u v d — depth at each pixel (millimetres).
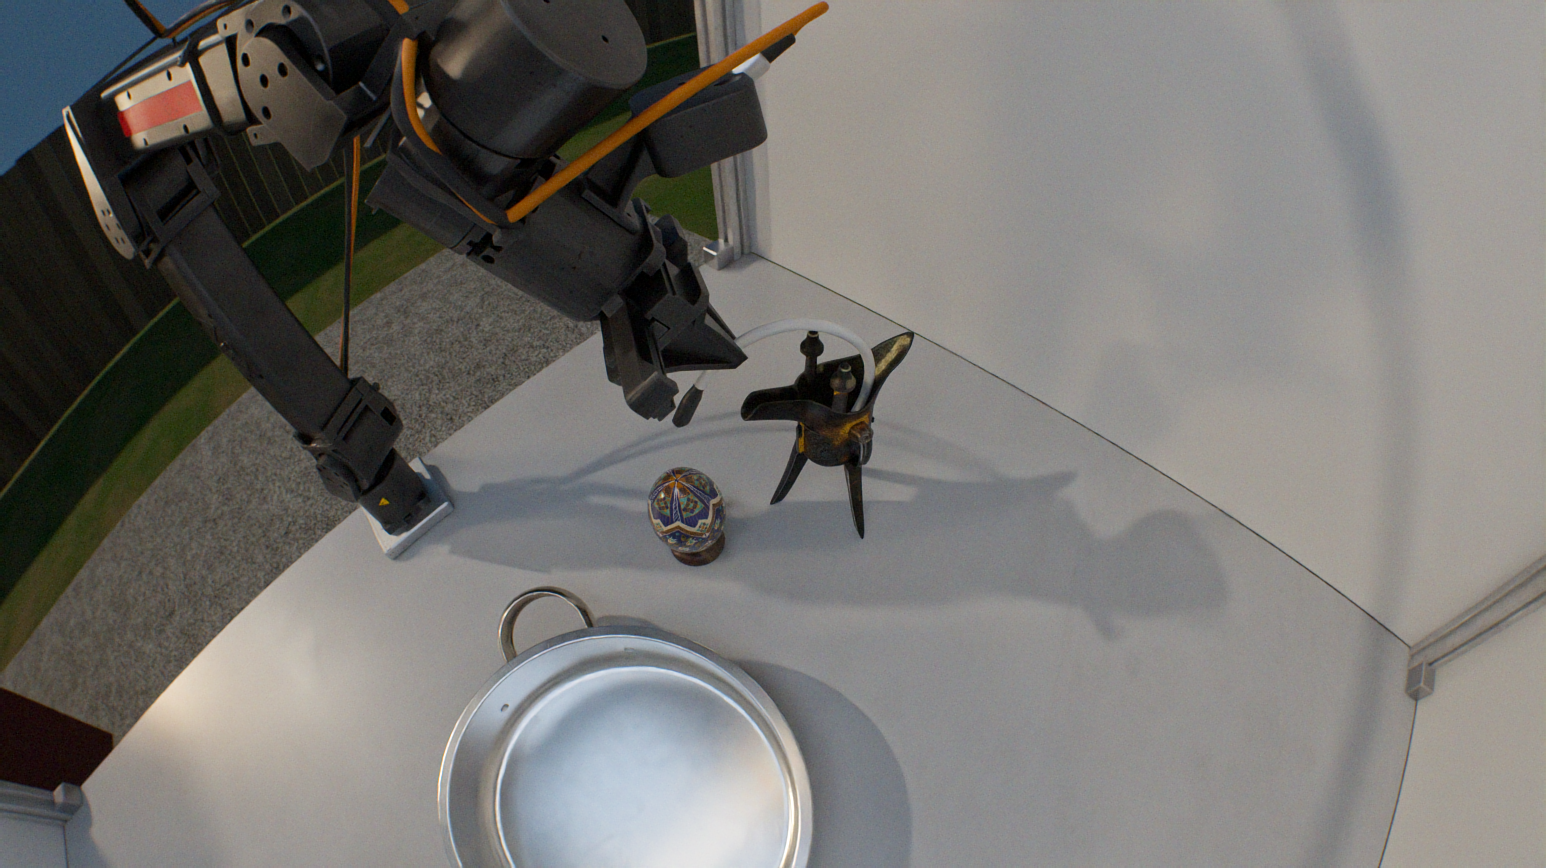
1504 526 184
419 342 1766
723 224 683
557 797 310
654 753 335
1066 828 284
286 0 98
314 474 1380
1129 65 294
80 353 1889
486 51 118
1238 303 335
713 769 328
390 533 433
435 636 388
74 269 1656
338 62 122
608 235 210
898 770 326
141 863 160
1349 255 245
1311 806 239
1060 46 319
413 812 289
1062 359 491
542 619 403
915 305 586
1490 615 192
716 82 192
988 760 325
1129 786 296
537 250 194
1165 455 461
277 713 319
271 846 234
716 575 430
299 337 308
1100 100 326
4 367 1243
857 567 431
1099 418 497
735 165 623
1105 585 405
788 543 447
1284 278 295
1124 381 454
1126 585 403
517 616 373
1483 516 203
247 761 281
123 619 932
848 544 445
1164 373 418
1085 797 297
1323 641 334
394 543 428
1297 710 300
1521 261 126
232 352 267
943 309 562
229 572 1129
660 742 340
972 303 530
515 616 372
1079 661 366
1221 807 267
